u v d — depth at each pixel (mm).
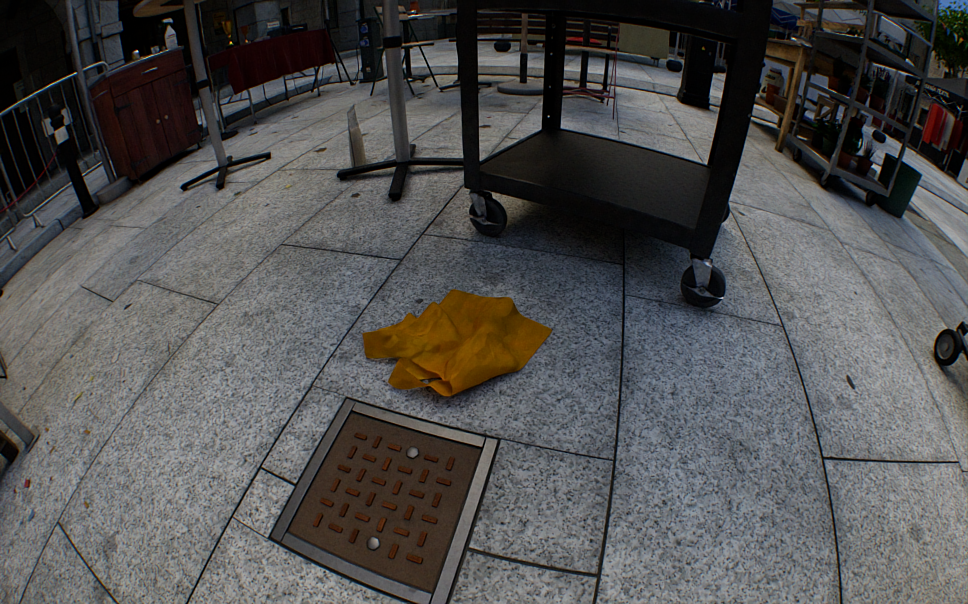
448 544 504
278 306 888
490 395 706
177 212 1408
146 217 1423
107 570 345
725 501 527
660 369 748
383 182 1437
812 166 2086
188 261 1071
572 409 682
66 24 1723
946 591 253
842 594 353
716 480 558
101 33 2173
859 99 1336
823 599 359
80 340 766
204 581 397
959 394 595
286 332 820
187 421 618
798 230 1258
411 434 645
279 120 2664
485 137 1866
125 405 622
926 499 419
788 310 886
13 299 949
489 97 2724
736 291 943
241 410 653
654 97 3212
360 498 550
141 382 678
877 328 827
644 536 500
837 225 1351
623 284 961
